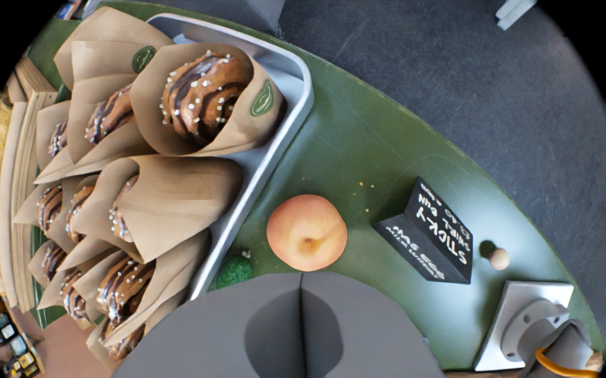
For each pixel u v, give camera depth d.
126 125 0.186
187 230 0.250
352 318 0.062
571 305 0.268
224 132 0.192
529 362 0.223
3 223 0.209
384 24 0.970
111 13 0.143
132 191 0.154
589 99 0.710
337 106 0.291
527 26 0.732
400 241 0.284
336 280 0.097
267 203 0.336
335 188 0.315
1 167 0.176
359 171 0.304
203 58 0.168
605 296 0.924
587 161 0.836
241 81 0.189
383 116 0.283
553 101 0.832
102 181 0.174
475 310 0.311
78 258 0.219
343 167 0.307
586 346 0.144
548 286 0.263
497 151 1.005
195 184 0.221
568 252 0.992
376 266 0.326
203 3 0.582
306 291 0.087
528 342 0.245
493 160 1.020
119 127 0.195
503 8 0.621
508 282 0.283
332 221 0.263
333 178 0.312
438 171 0.284
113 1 0.301
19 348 0.731
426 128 0.275
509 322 0.285
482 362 0.310
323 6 1.000
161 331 0.057
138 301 0.249
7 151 0.170
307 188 0.321
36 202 0.234
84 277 0.210
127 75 0.195
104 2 0.304
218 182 0.264
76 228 0.171
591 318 0.256
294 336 0.092
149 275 0.257
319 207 0.262
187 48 0.163
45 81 0.195
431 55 0.965
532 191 0.997
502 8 0.627
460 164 0.276
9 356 0.636
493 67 0.897
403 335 0.053
